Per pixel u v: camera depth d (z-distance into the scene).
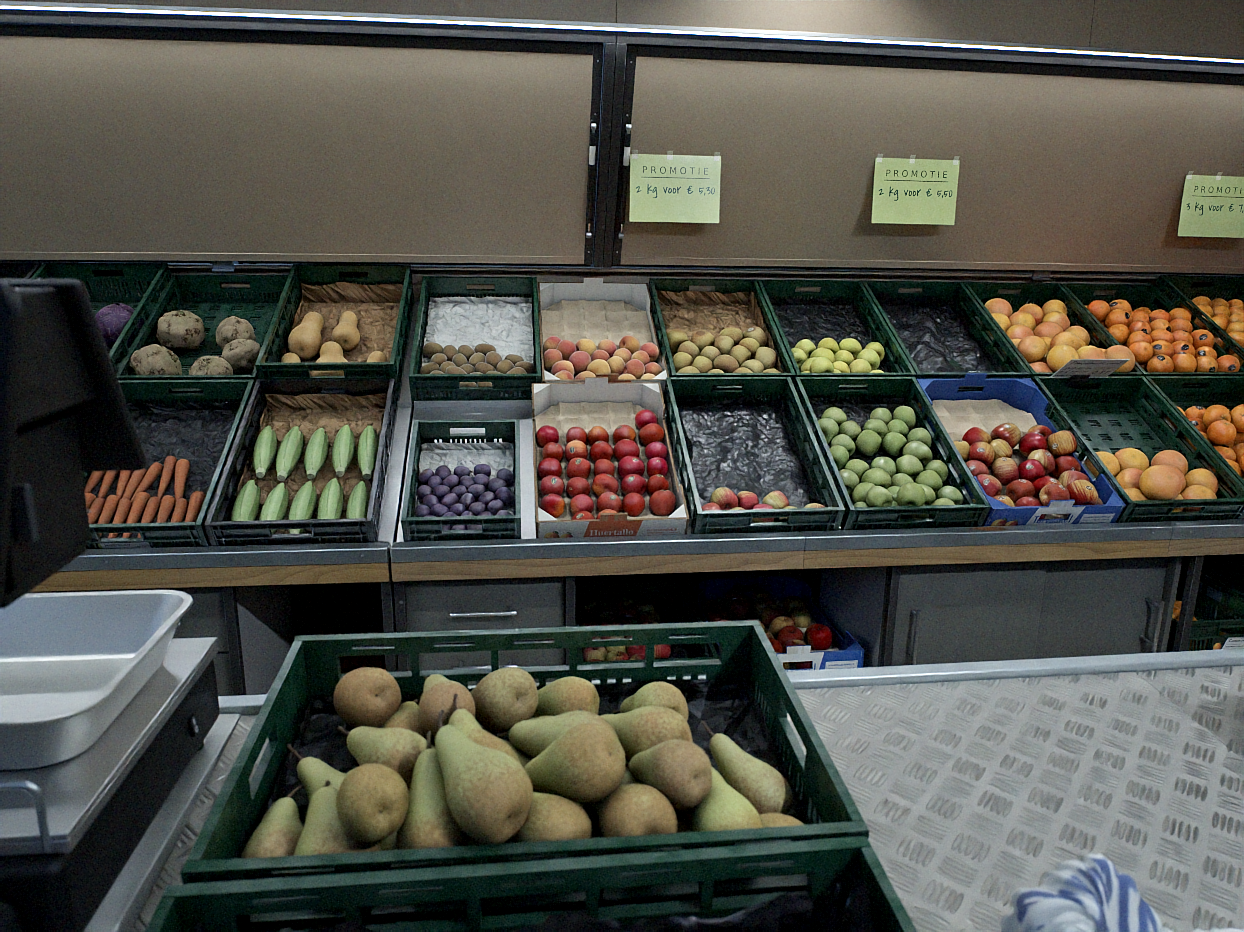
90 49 2.412
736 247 3.062
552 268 3.101
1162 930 0.716
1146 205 3.100
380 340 2.904
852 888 0.736
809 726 0.933
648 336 3.028
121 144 2.603
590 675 1.142
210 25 2.382
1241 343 3.020
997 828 0.952
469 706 0.963
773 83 2.670
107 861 0.761
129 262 2.945
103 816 0.757
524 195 2.847
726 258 3.088
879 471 2.450
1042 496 2.403
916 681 1.233
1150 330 3.073
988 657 2.526
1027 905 0.688
